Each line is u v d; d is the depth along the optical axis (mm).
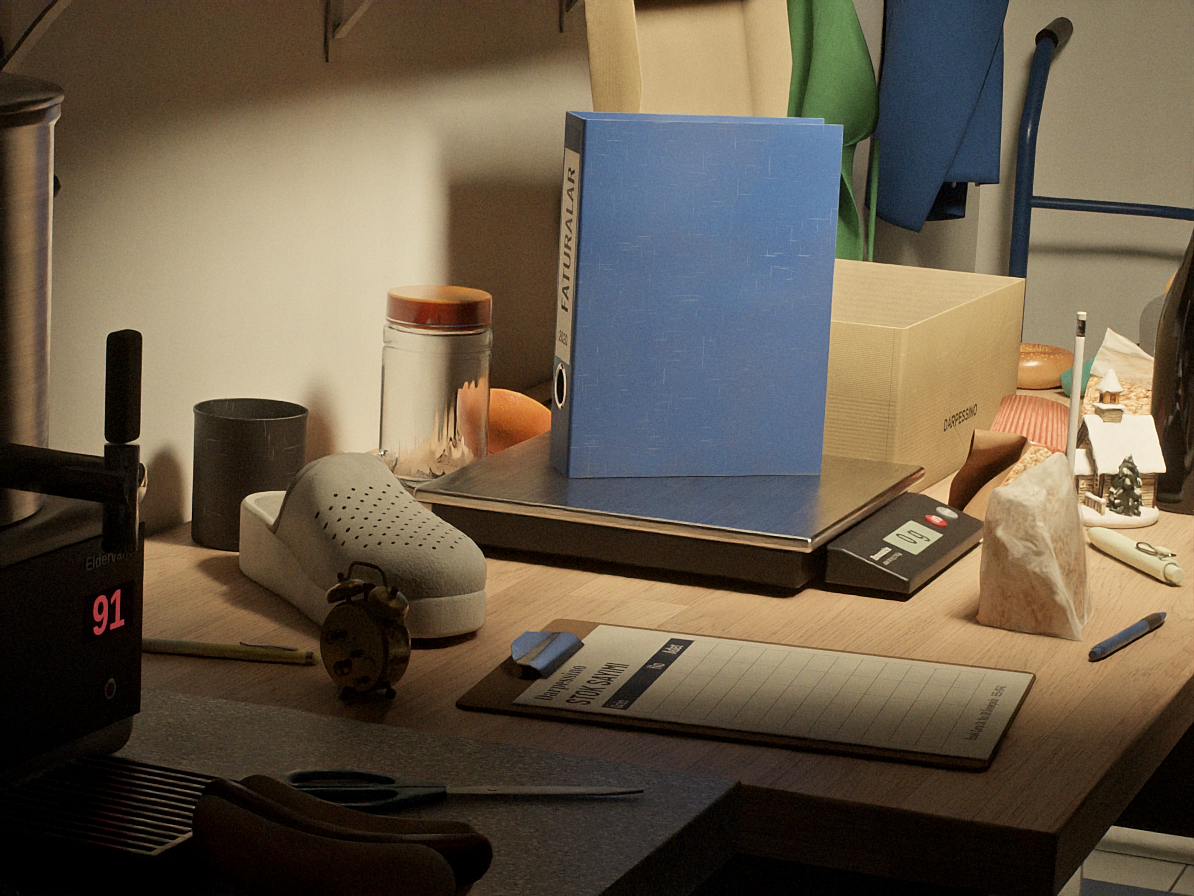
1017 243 4388
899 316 2933
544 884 1558
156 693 1848
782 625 2203
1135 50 4492
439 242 2816
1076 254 4567
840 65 3528
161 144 2327
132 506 1535
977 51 3945
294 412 2377
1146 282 4538
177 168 2353
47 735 1619
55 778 1601
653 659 2079
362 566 2096
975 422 2788
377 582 2088
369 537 2109
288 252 2540
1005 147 4578
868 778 1863
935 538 2395
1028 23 4538
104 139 2249
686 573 2311
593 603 2236
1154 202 4517
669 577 2323
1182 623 2267
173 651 2047
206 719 1802
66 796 1576
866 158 4035
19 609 1582
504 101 2917
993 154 4019
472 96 2847
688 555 2304
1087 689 2081
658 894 1630
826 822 1825
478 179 2881
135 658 1688
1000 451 2523
